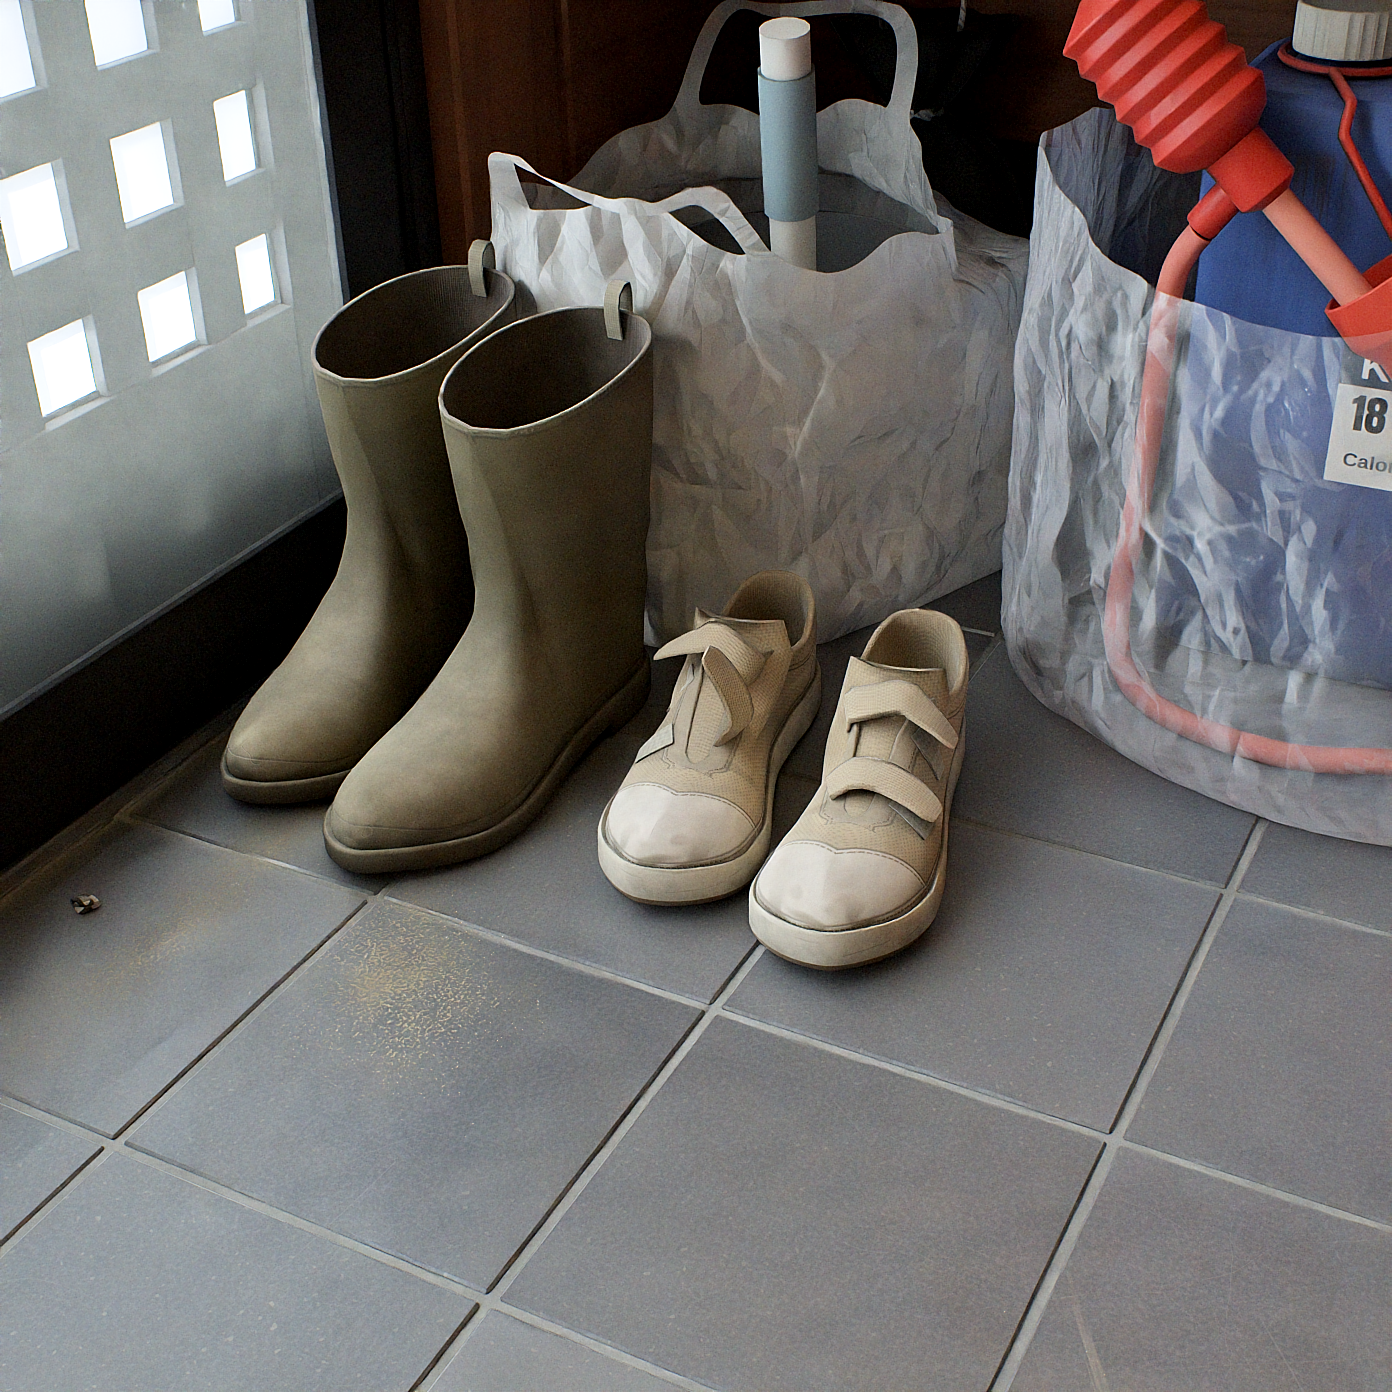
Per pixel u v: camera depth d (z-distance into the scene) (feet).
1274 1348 2.483
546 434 3.292
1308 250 3.294
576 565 3.476
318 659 3.663
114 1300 2.592
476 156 4.034
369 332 3.770
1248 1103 2.864
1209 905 3.268
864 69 4.667
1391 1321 2.515
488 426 3.584
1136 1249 2.629
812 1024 3.033
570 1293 2.586
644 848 3.218
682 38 4.671
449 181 4.042
